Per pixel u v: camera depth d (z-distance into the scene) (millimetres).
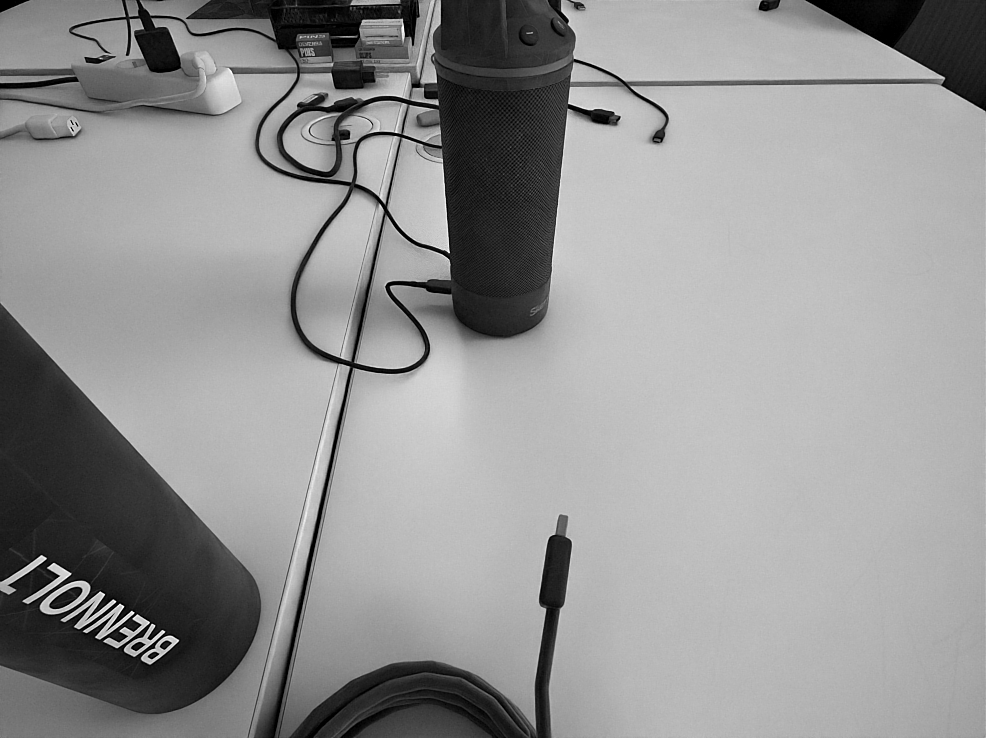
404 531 288
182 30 871
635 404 351
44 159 563
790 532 289
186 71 620
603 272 452
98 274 423
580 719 229
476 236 331
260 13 943
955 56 2094
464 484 309
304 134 604
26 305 396
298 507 281
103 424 149
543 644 214
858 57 838
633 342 392
